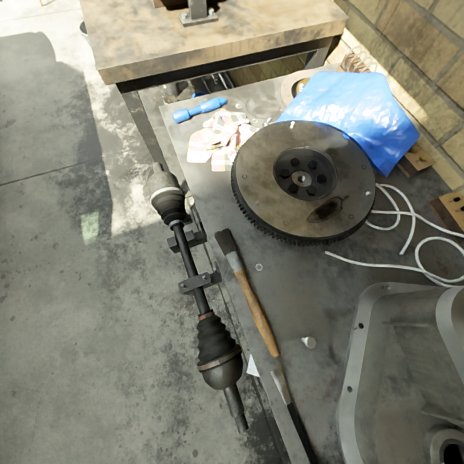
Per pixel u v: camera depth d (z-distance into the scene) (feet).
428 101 1.539
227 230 1.274
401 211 1.439
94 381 3.237
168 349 3.418
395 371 0.937
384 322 0.996
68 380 3.231
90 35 1.593
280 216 1.131
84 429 3.031
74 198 4.327
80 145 4.804
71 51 5.948
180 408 3.150
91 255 3.922
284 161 1.326
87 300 3.644
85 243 3.999
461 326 0.735
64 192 4.369
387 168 1.432
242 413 1.223
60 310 3.575
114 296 3.680
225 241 1.261
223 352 1.254
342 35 1.985
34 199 4.292
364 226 1.390
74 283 3.737
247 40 1.653
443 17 1.322
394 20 1.566
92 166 4.614
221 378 1.193
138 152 4.783
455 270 1.303
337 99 1.562
